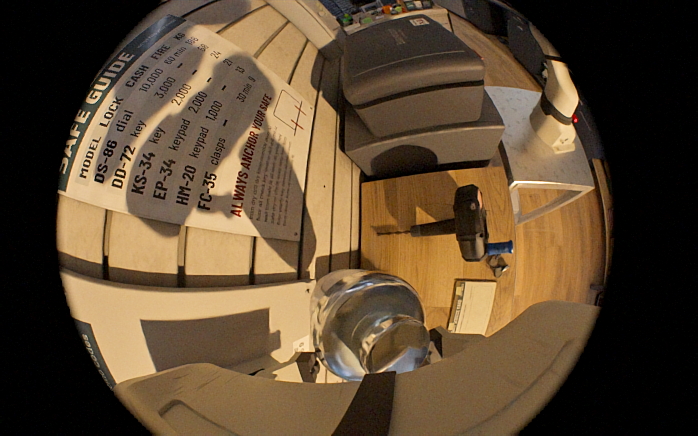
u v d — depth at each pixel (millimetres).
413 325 69
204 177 155
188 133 130
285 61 262
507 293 243
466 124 250
